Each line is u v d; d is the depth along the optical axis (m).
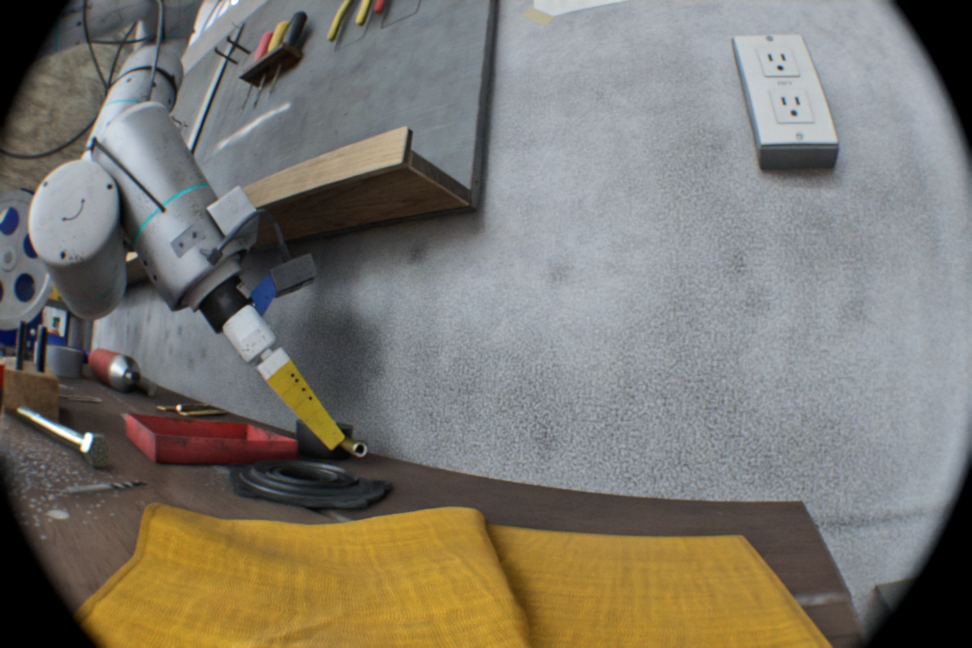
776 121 0.289
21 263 0.592
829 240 0.293
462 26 0.498
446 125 0.475
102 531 0.116
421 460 0.451
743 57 0.308
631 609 0.130
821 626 0.087
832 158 0.279
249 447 0.309
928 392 0.222
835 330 0.281
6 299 0.555
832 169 0.295
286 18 0.794
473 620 0.114
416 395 0.468
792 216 0.313
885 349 0.253
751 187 0.335
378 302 0.517
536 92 0.461
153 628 0.072
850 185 0.285
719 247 0.344
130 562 0.101
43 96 2.377
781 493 0.280
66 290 0.305
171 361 0.808
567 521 0.258
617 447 0.359
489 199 0.466
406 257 0.508
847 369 0.270
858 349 0.268
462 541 0.180
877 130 0.270
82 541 0.100
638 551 0.195
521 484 0.370
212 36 1.215
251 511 0.204
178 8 0.412
